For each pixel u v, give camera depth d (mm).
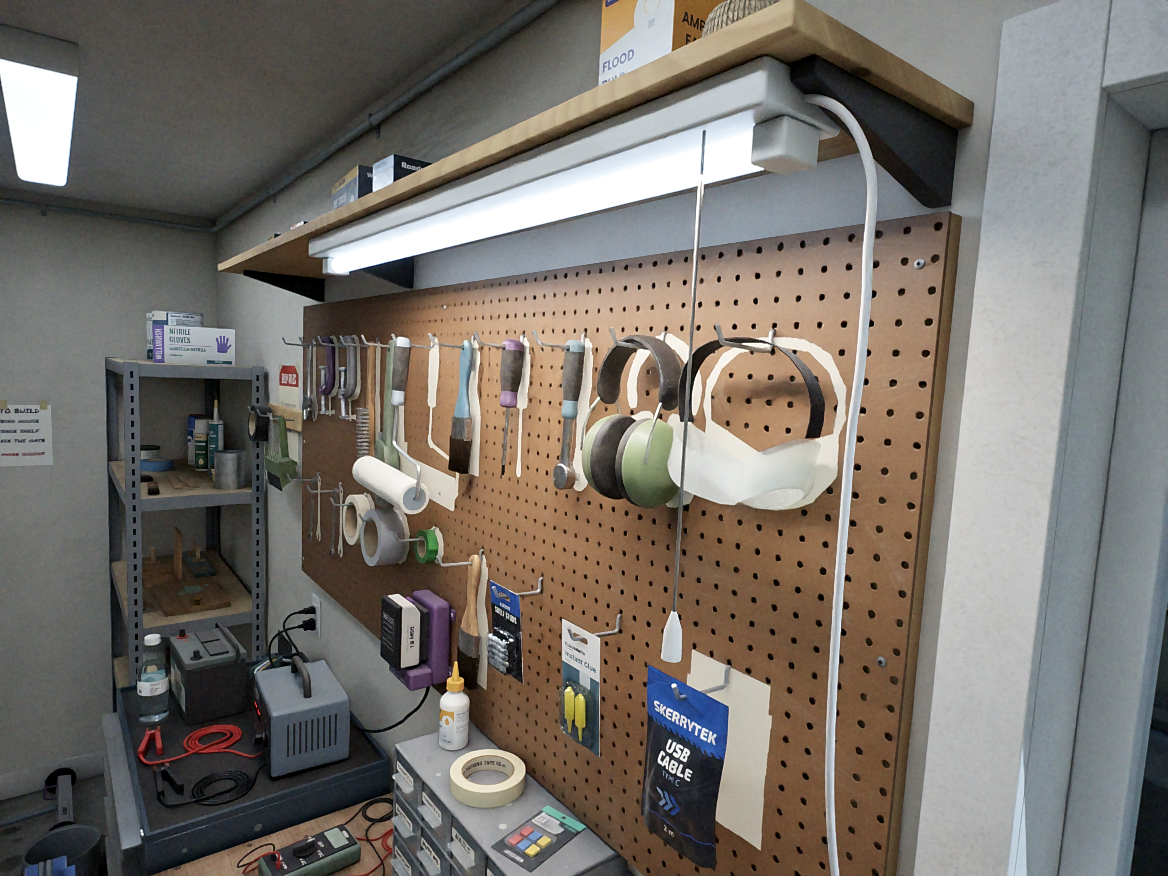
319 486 1867
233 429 2855
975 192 559
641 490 742
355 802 1485
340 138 1677
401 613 1210
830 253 635
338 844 1293
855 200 642
